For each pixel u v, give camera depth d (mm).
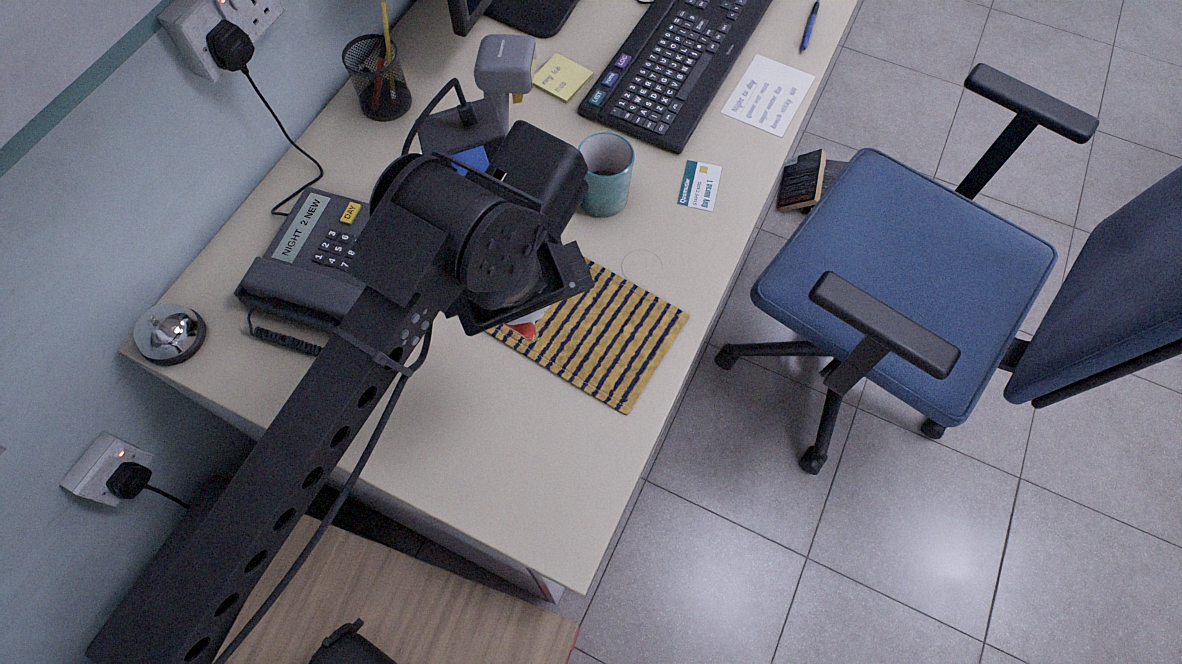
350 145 1037
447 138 519
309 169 1018
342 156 1028
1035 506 1540
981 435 1610
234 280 936
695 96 1059
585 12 1162
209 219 969
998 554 1495
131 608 1054
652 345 891
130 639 352
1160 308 803
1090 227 1864
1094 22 2204
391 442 838
